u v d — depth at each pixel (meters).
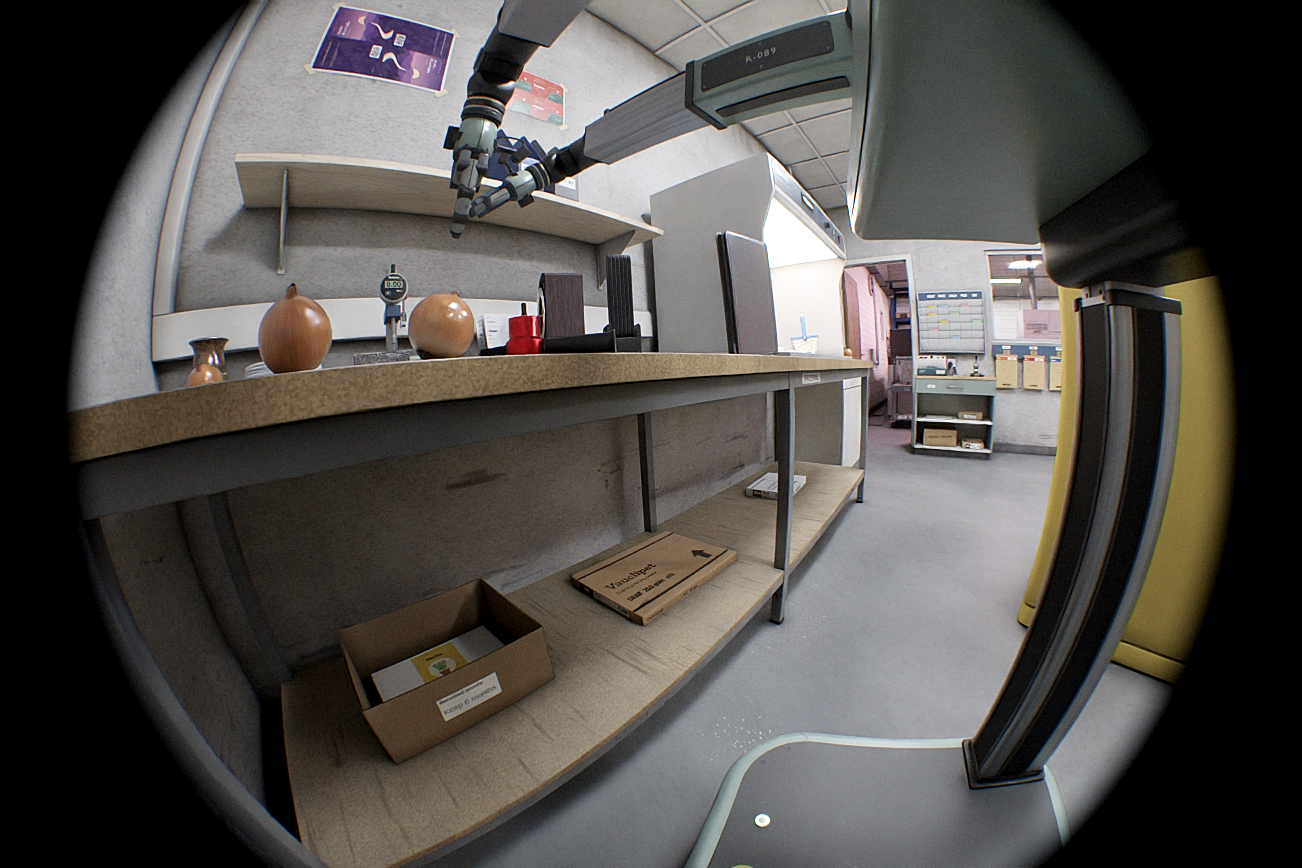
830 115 1.945
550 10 0.234
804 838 0.283
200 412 0.155
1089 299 0.210
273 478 0.224
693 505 1.904
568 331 0.829
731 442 2.160
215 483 0.180
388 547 0.845
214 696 0.297
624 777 0.613
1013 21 0.052
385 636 0.654
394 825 0.287
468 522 1.031
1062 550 0.259
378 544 0.823
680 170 1.694
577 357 0.438
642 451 1.448
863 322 5.331
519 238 1.094
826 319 2.036
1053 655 0.226
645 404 0.580
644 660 0.760
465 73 0.827
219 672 0.360
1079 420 0.247
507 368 0.371
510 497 1.140
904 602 1.111
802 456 2.524
